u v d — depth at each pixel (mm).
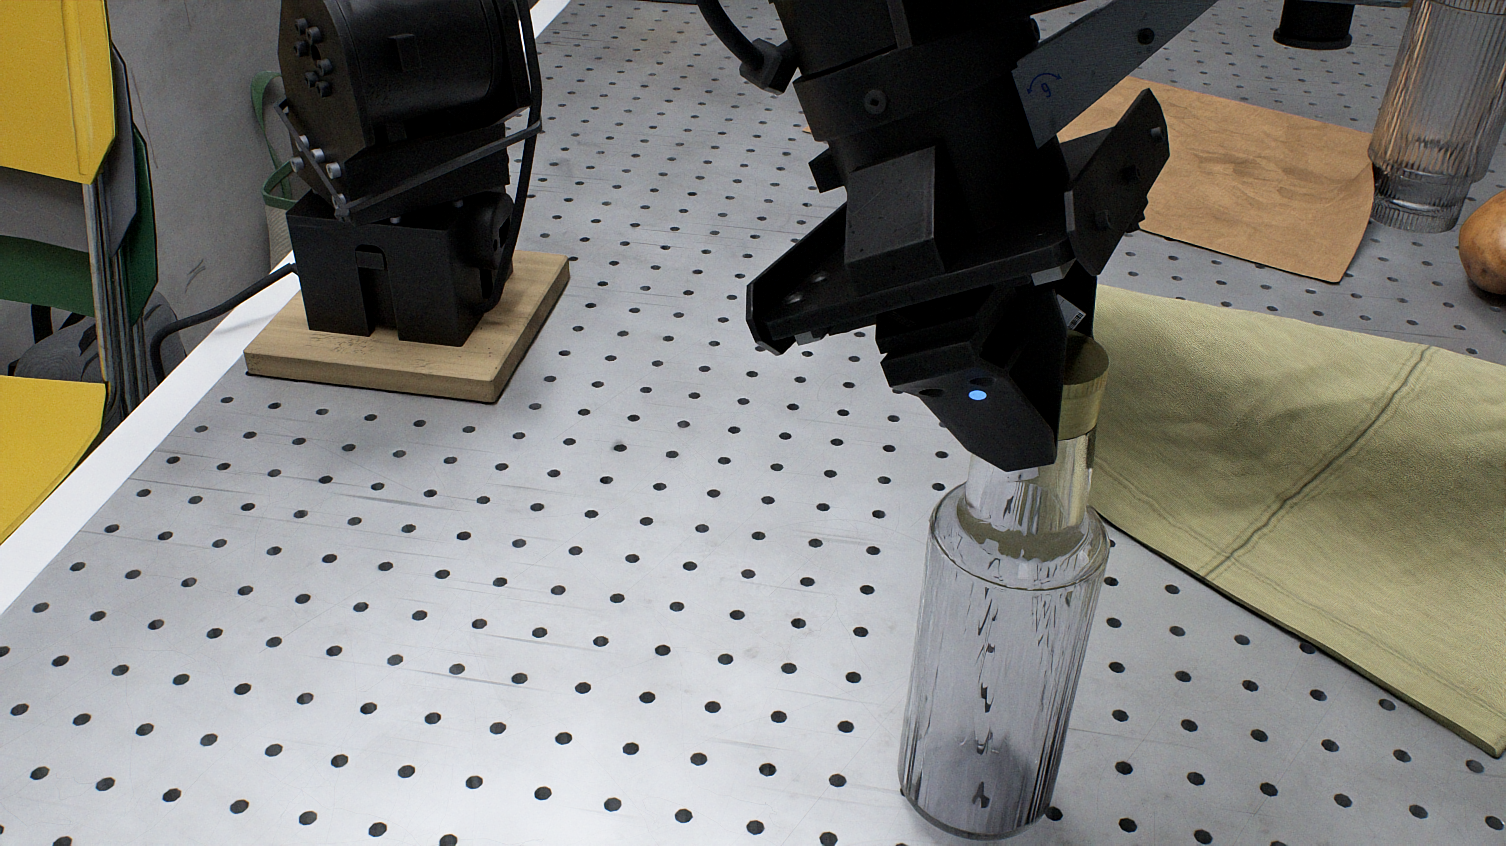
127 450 627
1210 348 552
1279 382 545
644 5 1171
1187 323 554
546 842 446
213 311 702
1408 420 535
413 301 660
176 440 629
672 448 631
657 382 677
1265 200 863
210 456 619
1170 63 1073
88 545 566
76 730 482
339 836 447
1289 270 784
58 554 561
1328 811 462
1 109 1054
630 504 595
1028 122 328
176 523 579
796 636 528
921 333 322
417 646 520
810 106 338
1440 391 536
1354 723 496
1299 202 861
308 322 680
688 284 761
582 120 957
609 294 750
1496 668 513
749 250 796
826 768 474
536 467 617
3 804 455
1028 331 344
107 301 1081
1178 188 876
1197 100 1004
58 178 1080
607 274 769
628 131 941
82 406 1074
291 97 634
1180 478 578
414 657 515
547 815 455
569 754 477
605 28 1120
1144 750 483
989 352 341
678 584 552
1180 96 1010
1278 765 478
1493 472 532
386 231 639
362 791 462
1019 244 304
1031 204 332
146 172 1075
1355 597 546
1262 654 524
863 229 318
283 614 534
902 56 315
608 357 698
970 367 313
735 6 1173
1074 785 469
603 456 624
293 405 655
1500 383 535
